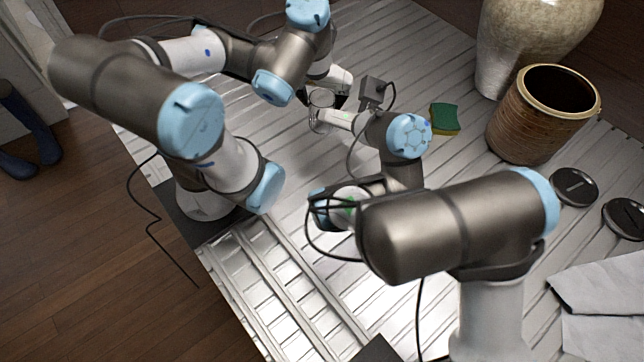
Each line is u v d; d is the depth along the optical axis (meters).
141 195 1.589
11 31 1.642
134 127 0.333
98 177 1.633
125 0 0.779
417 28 1.127
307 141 0.863
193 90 0.321
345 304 0.656
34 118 1.605
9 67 1.517
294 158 0.849
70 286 1.363
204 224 0.706
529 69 0.766
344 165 0.828
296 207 0.763
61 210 1.536
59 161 1.660
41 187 1.595
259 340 0.618
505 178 0.328
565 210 0.780
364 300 0.661
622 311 0.637
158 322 1.303
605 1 0.802
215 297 1.358
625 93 0.865
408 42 1.087
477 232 0.300
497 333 0.361
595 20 0.723
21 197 1.565
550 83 0.810
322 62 0.584
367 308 0.654
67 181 1.616
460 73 1.016
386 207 0.312
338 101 0.766
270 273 0.663
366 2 1.198
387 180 0.522
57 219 1.513
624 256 0.716
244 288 0.666
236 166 0.473
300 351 0.611
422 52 1.076
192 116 0.322
